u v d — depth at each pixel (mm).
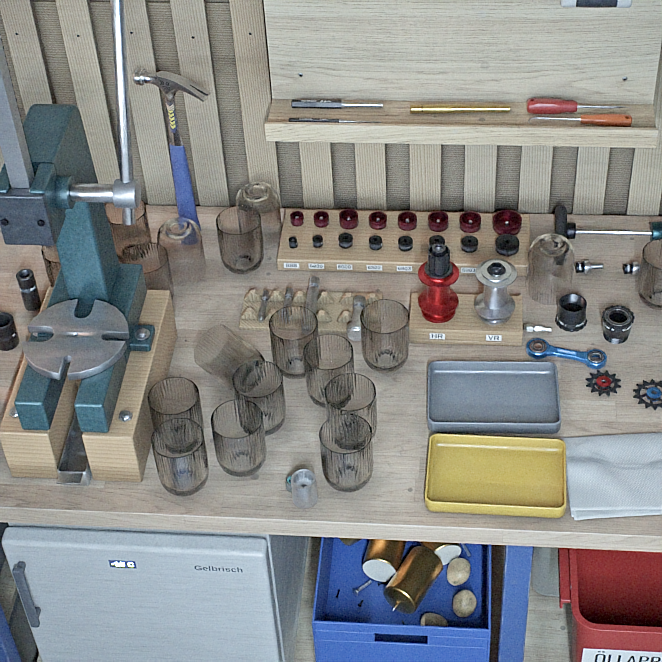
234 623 2369
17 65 2342
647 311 2263
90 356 2002
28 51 2320
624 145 2181
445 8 2147
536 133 2180
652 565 2548
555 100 2216
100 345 2017
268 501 2019
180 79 2230
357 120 2239
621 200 2444
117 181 1805
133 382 2064
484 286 2186
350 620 2525
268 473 2057
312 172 2442
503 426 2075
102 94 2367
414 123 2226
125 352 2074
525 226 2391
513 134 2186
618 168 2397
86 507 2027
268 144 2408
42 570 2313
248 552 2232
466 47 2192
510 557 2079
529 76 2219
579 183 2404
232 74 2332
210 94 2346
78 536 2270
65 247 2028
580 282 2320
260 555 2230
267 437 2108
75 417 2119
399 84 2252
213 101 2356
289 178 2479
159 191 2504
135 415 2017
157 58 2324
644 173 2376
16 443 2018
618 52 2173
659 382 2142
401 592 2485
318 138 2226
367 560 2548
